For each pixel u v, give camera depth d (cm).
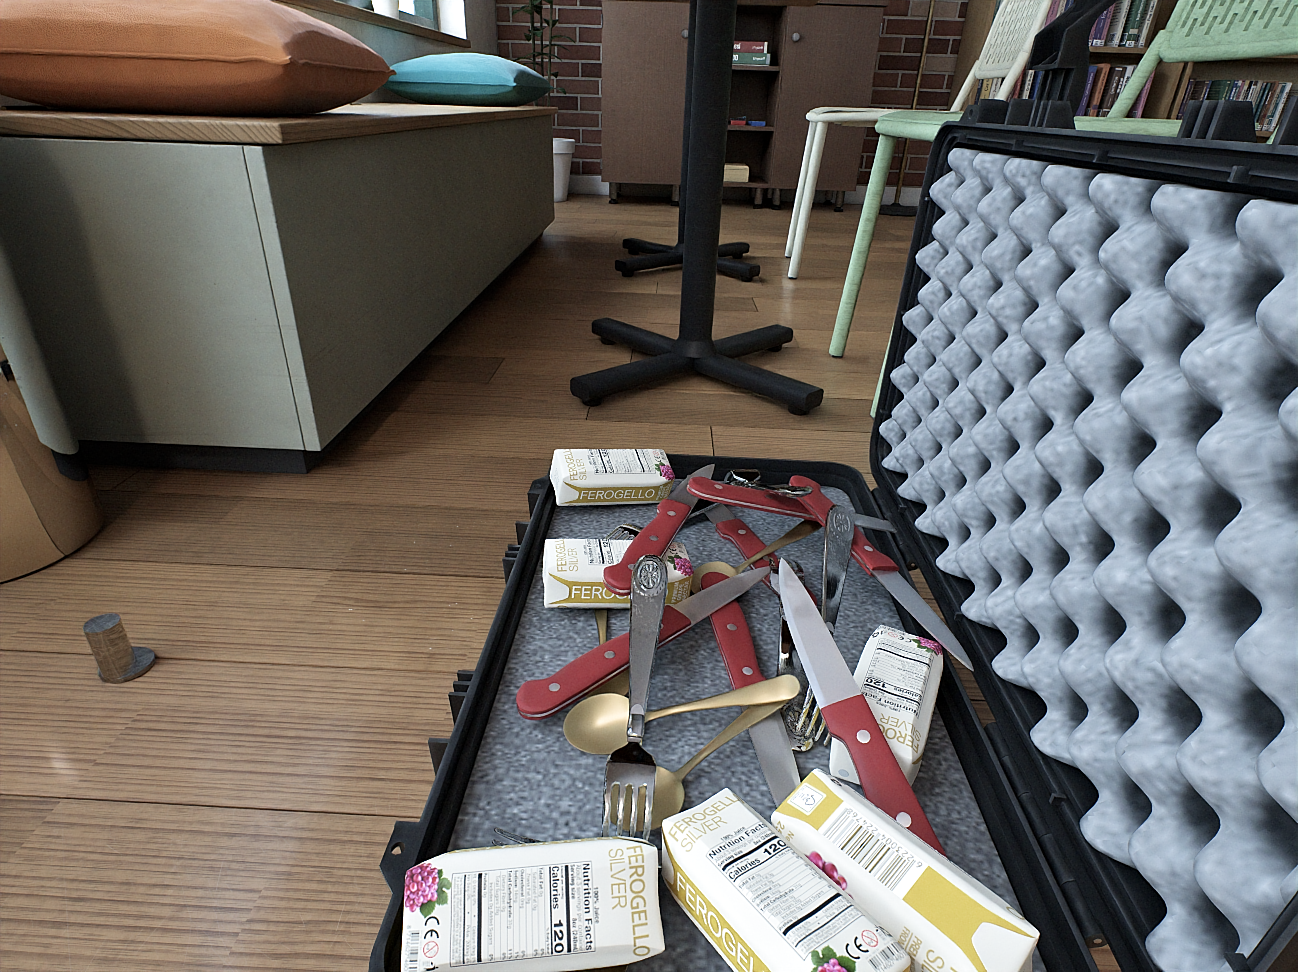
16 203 78.4
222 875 47.0
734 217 323.5
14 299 70.1
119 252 80.4
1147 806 31.3
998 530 43.8
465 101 212.6
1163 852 28.0
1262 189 27.8
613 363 140.2
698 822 31.2
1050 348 39.5
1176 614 30.3
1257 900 24.0
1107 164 37.9
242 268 80.7
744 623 48.8
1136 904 29.9
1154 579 28.9
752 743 41.5
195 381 87.3
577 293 189.4
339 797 52.5
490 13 340.0
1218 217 28.5
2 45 77.2
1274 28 104.9
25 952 42.5
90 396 88.7
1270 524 24.5
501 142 179.1
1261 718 25.7
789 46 314.5
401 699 61.1
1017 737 39.0
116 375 87.3
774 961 25.8
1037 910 32.2
